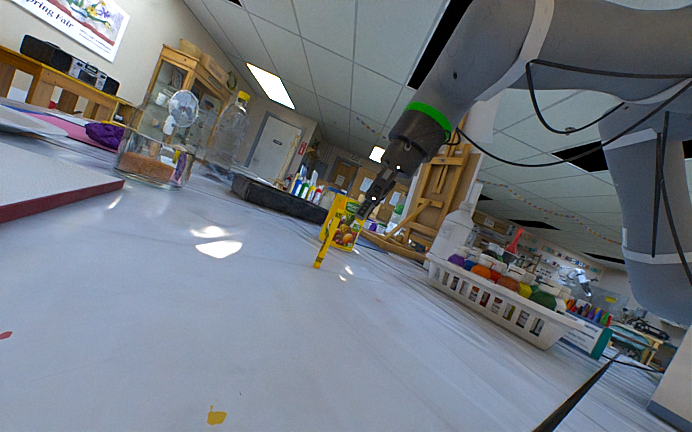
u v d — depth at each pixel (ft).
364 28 6.433
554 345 1.299
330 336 0.472
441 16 5.172
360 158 21.065
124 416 0.211
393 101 9.503
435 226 3.217
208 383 0.273
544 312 1.040
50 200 0.487
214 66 10.038
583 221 13.780
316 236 1.545
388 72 7.851
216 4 8.106
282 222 1.529
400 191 14.970
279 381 0.316
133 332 0.297
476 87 1.087
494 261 1.509
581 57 0.903
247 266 0.636
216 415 0.243
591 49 0.886
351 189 14.818
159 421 0.218
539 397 0.594
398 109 9.963
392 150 1.384
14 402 0.190
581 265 22.980
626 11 0.867
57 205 0.516
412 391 0.411
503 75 0.982
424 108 1.297
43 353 0.233
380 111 10.827
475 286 1.381
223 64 11.992
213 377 0.283
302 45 8.348
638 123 0.997
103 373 0.238
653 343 13.988
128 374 0.246
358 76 8.797
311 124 16.386
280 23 7.680
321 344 0.434
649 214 1.591
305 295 0.610
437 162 3.245
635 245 1.690
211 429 0.229
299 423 0.271
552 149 8.229
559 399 0.632
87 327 0.278
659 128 1.375
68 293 0.314
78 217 0.517
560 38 0.865
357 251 1.644
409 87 8.144
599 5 0.850
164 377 0.259
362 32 6.604
